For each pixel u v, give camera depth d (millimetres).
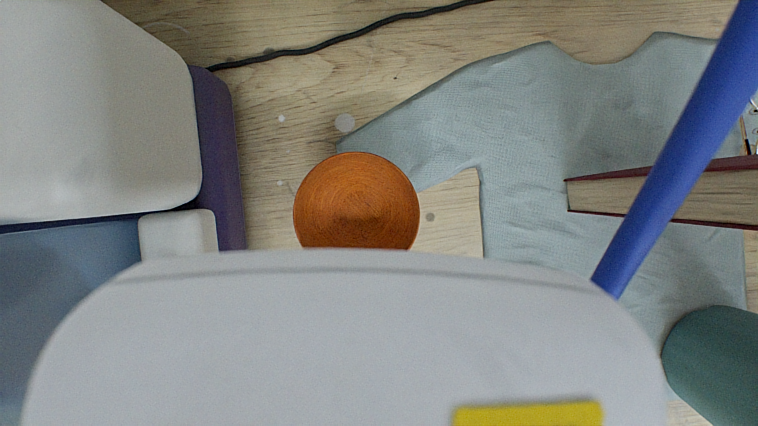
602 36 359
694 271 368
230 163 316
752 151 367
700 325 342
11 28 155
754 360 283
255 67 354
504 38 357
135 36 203
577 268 365
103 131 174
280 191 359
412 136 357
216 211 291
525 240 363
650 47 358
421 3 354
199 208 285
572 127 360
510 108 358
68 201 166
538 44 357
